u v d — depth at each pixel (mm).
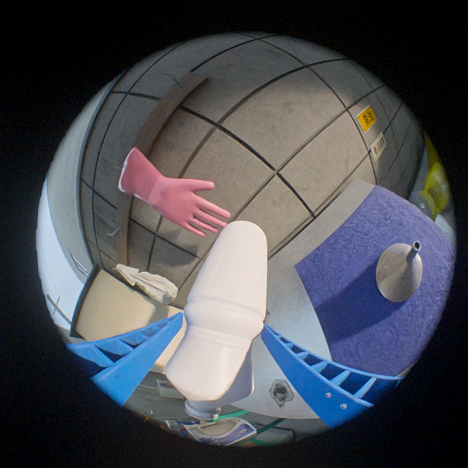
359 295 153
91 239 287
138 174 172
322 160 260
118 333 258
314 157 256
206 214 273
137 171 166
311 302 236
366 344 80
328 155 248
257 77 99
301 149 245
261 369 202
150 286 408
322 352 141
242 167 269
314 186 312
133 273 387
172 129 174
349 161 252
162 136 178
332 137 209
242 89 129
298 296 276
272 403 91
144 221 314
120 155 160
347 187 283
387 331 59
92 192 175
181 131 185
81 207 172
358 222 219
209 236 385
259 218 365
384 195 159
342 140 209
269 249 450
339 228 264
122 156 166
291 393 98
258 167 273
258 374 193
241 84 116
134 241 353
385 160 210
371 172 264
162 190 202
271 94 140
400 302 65
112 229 298
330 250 262
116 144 130
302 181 302
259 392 140
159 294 429
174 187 207
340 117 155
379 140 157
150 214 305
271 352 56
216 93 130
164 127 163
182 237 374
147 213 300
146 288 397
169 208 231
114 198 234
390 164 212
